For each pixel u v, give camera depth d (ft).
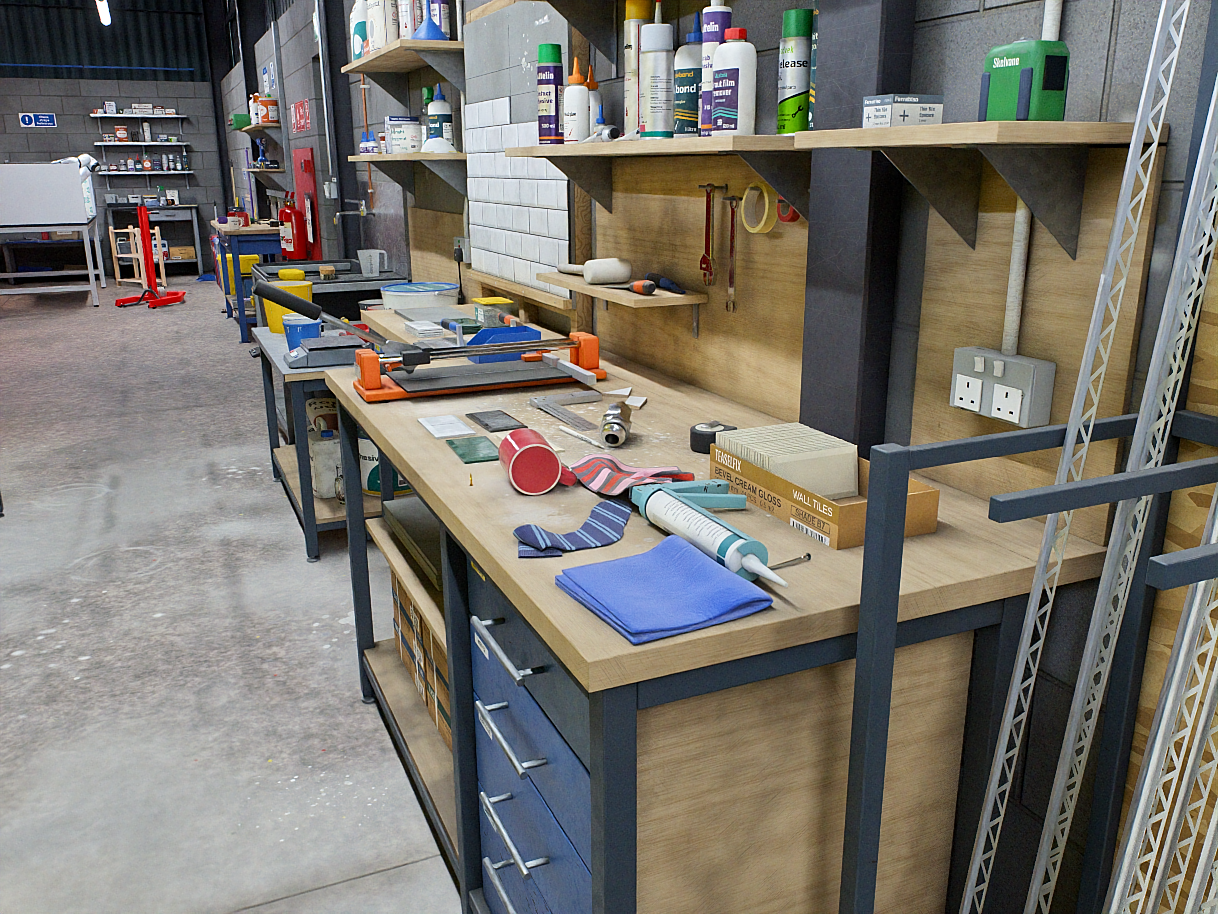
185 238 44.756
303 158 23.685
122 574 11.699
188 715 8.679
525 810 4.786
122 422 18.676
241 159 38.809
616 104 8.149
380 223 16.677
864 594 3.530
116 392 21.172
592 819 3.676
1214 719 3.899
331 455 12.536
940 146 4.326
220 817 7.315
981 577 3.975
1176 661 3.653
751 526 4.547
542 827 4.562
